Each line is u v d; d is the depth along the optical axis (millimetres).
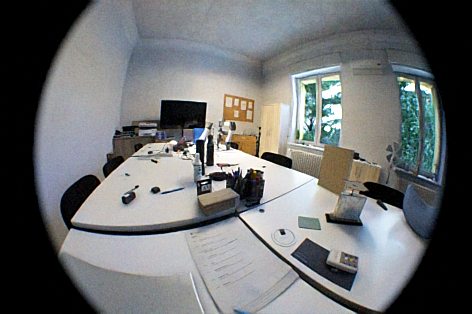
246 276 208
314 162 2563
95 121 988
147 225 292
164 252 237
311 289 142
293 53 2676
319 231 340
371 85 1160
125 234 405
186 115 2694
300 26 1579
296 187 733
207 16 1196
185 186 621
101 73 811
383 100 995
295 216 450
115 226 215
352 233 273
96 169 1055
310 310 85
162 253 231
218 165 1043
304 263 224
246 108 3994
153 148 1575
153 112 2551
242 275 211
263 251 290
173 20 1425
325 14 931
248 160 1390
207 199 433
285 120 3160
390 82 717
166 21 1378
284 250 286
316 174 2481
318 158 2430
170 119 2513
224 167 1076
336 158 625
